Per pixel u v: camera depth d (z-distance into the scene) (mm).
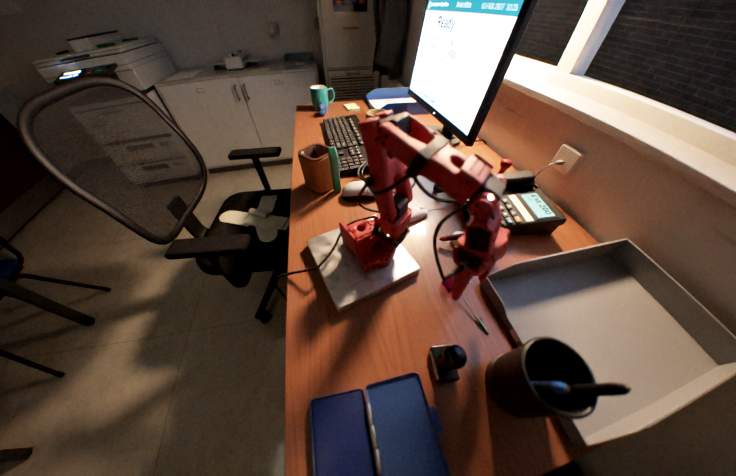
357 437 249
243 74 1487
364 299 371
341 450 241
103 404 830
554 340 237
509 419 266
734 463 288
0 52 1316
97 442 744
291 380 296
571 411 207
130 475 691
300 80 1598
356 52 1697
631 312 352
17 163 1522
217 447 768
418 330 343
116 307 1124
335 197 563
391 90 1072
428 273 413
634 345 315
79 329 1034
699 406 329
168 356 974
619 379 285
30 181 1609
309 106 1034
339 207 537
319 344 328
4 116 1442
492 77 460
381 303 373
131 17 1422
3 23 1225
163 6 1431
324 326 346
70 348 969
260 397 883
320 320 353
